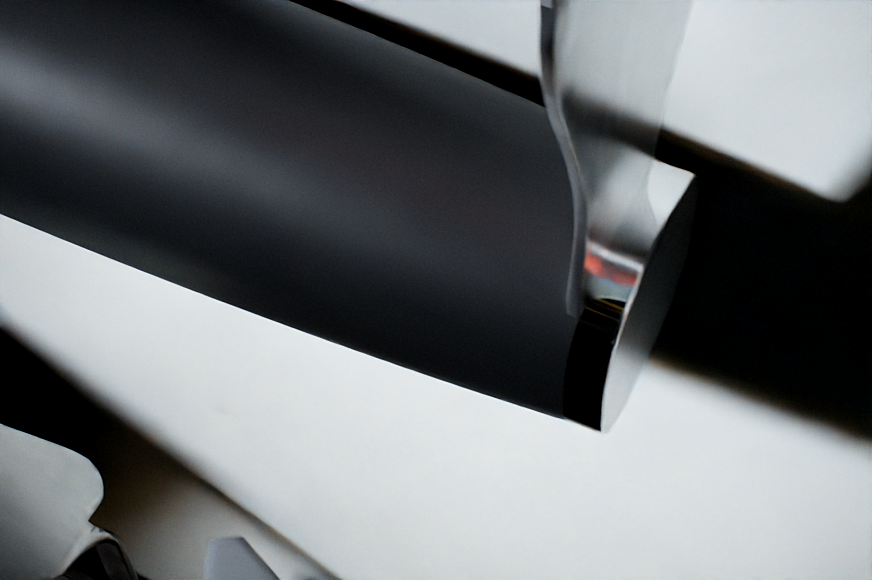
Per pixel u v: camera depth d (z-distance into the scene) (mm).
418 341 196
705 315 220
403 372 253
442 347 195
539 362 191
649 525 254
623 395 203
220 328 264
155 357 276
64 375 291
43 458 286
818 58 187
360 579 296
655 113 182
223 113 194
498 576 279
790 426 227
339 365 258
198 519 304
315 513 288
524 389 197
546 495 259
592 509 257
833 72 187
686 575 258
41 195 204
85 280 270
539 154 192
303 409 269
